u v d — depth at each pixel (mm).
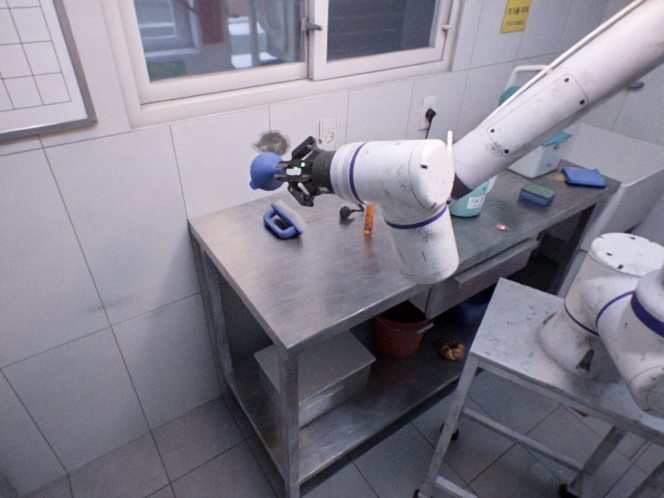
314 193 757
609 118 2156
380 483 1556
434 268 675
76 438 1503
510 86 1619
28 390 1300
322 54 1324
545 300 1164
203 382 1735
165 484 1539
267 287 1068
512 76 1596
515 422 1764
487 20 1616
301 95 1345
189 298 1475
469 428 1739
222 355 1614
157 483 1541
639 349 720
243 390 1632
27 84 913
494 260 1259
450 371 1723
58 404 1388
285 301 1028
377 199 642
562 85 632
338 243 1227
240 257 1165
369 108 1504
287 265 1141
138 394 1566
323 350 1567
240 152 1301
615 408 898
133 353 1457
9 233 1051
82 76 959
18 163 988
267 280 1089
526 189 1449
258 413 1555
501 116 687
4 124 925
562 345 977
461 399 1115
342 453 1449
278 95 1300
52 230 1105
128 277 1299
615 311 802
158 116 1131
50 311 1213
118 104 1044
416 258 669
